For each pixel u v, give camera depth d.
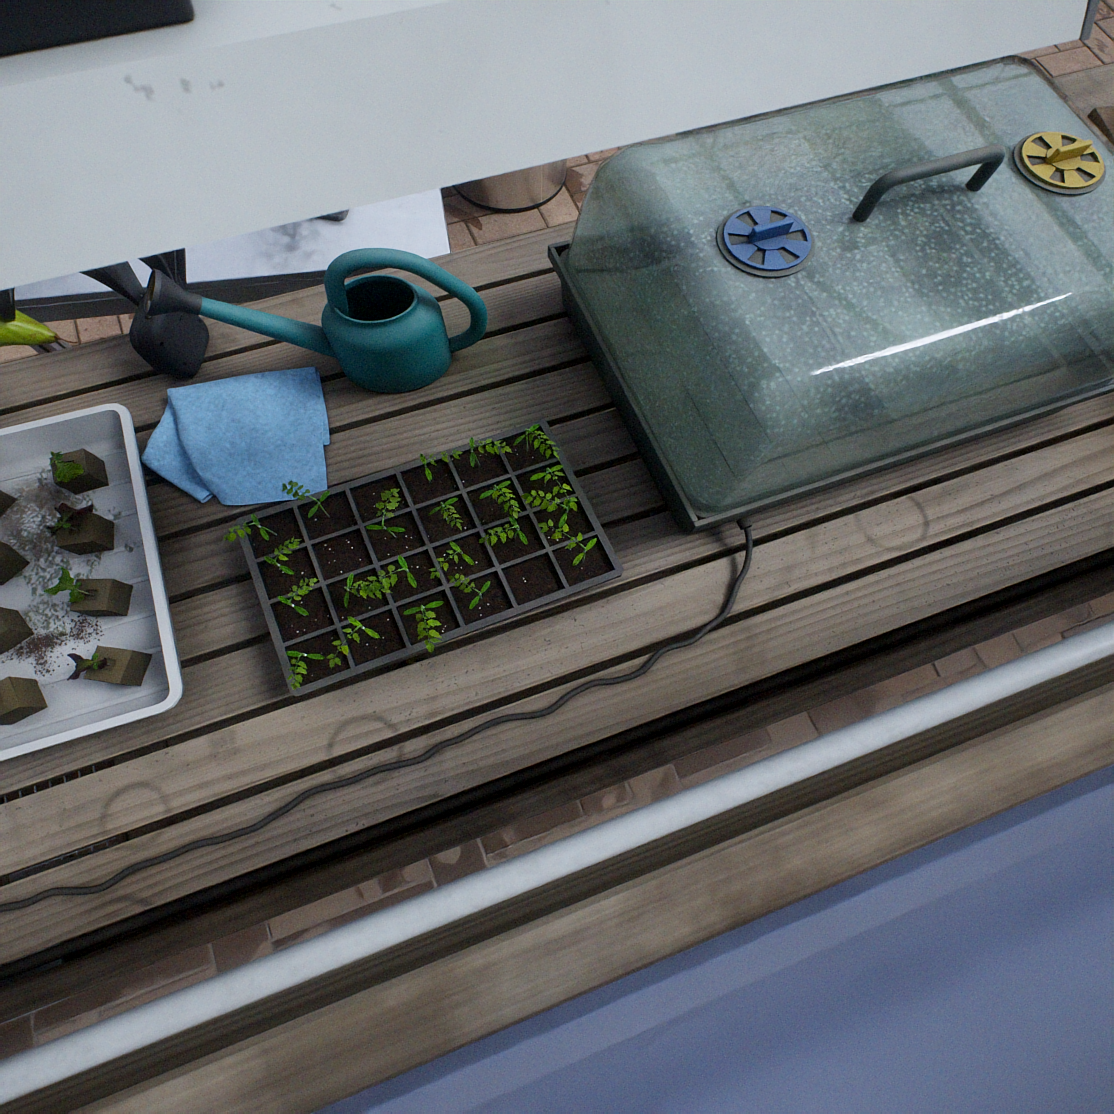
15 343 0.603
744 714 0.976
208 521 0.727
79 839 0.613
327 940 0.269
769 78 0.271
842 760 0.300
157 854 0.612
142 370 0.788
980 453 0.790
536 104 0.251
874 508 0.760
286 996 0.323
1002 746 0.329
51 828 0.616
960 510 0.763
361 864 0.890
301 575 0.665
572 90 0.252
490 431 0.777
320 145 0.237
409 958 0.310
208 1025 0.322
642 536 0.738
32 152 0.215
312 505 0.691
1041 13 0.290
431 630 0.595
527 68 0.244
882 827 0.314
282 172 0.239
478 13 0.230
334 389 0.788
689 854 0.313
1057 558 0.747
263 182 0.238
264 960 0.268
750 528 0.746
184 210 0.236
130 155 0.223
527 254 0.869
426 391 0.792
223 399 0.753
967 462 0.786
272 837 0.620
